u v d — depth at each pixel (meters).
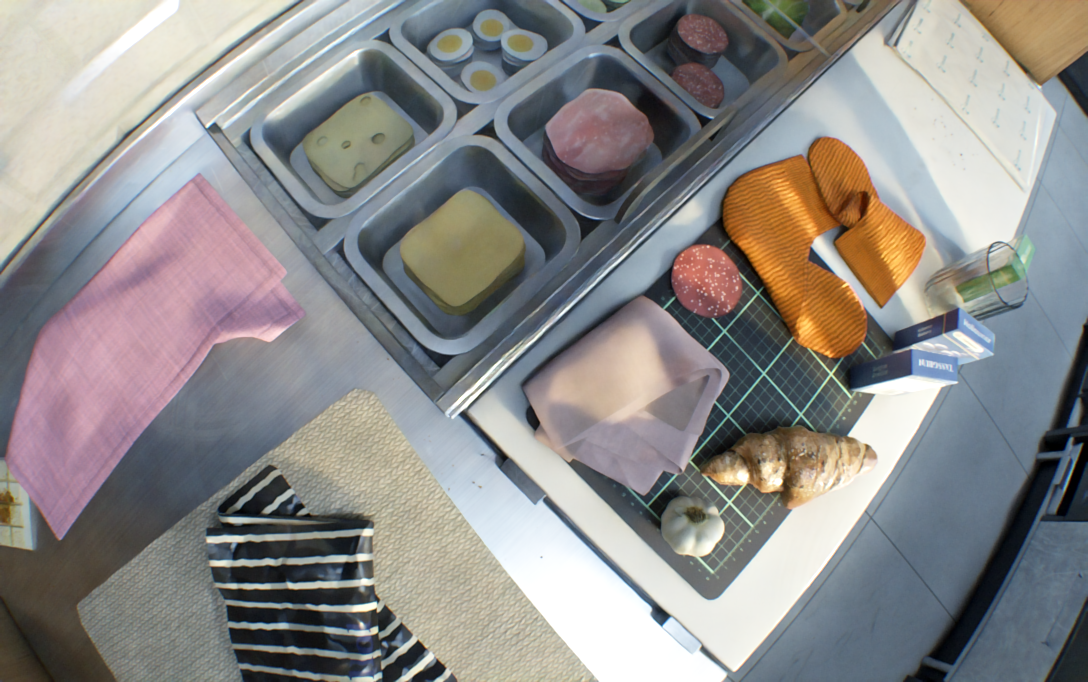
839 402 0.457
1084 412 1.437
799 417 0.450
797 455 0.395
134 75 0.361
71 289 0.420
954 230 0.523
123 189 0.425
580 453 0.419
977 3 0.632
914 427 0.465
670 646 0.418
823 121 0.528
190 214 0.448
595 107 0.541
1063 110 1.977
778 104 0.513
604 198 0.567
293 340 0.439
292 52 0.452
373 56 0.519
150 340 0.414
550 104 0.556
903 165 0.532
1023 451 1.495
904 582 1.350
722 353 0.454
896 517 1.391
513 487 0.434
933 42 0.591
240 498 0.400
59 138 0.335
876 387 0.435
